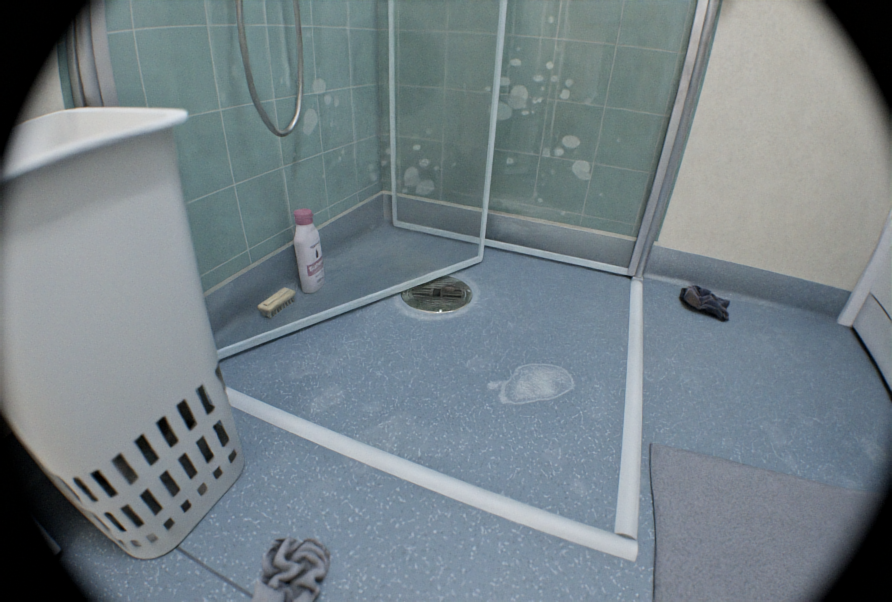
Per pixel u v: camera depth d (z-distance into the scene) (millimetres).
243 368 788
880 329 873
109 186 310
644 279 1182
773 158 929
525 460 649
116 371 361
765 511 564
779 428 716
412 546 525
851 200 894
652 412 747
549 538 543
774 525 545
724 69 880
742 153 952
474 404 744
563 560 517
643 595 477
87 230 303
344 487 592
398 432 683
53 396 304
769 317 1044
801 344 946
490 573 500
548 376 817
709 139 967
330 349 851
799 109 854
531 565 511
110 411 363
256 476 595
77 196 287
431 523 554
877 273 925
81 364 325
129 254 346
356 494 584
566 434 697
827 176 895
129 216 336
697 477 617
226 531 519
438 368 820
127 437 388
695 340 942
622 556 521
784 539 525
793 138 889
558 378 813
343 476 608
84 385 331
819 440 689
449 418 714
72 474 346
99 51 457
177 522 482
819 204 932
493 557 518
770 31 801
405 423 700
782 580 473
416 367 819
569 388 791
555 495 599
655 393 789
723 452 670
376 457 631
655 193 1035
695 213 1065
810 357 903
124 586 433
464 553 521
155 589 440
